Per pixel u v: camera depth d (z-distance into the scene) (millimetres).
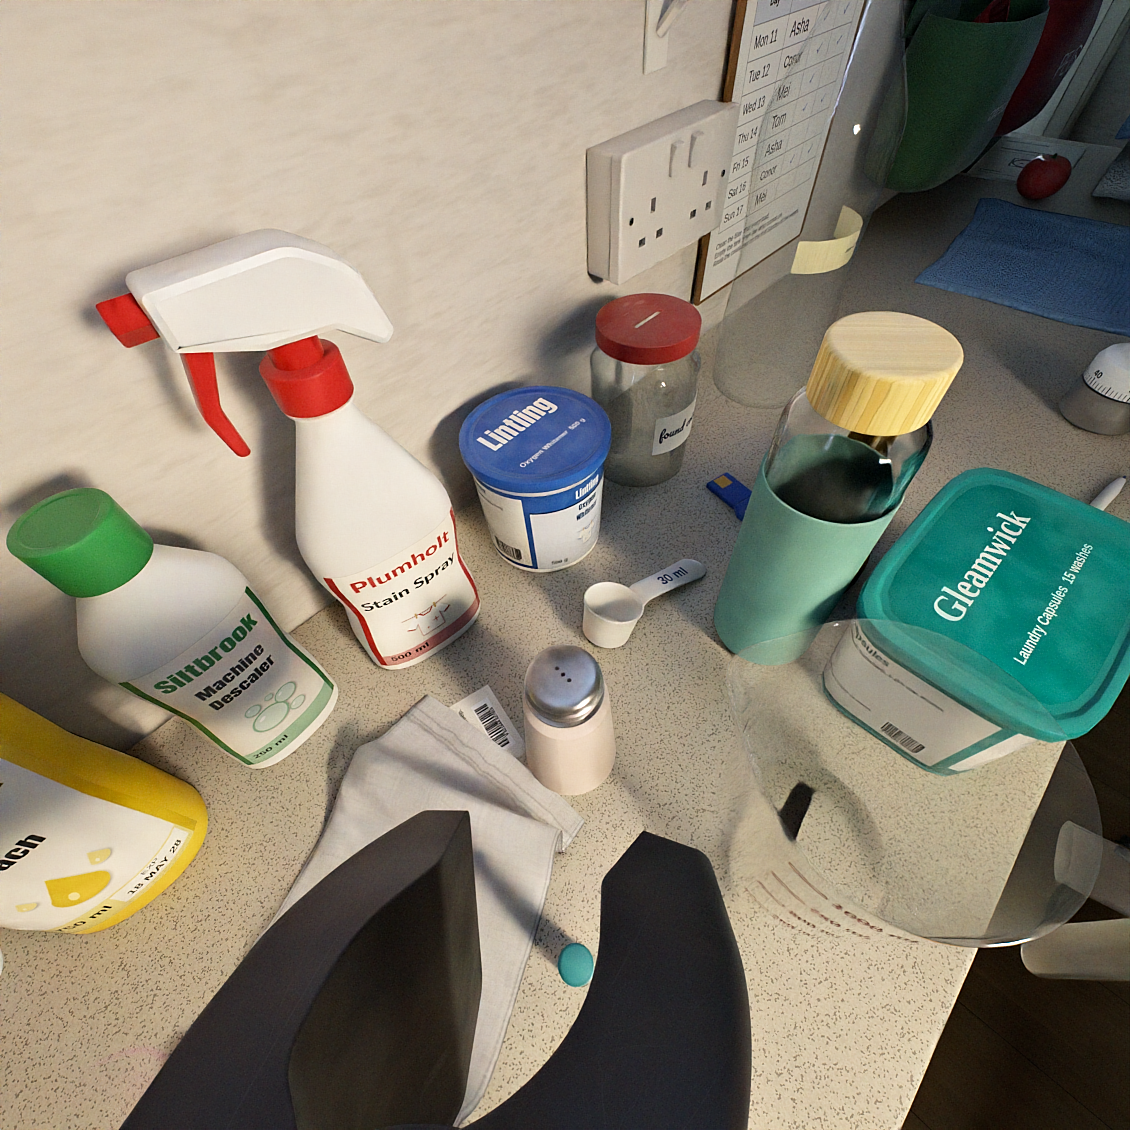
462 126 310
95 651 236
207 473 309
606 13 337
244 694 299
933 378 203
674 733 352
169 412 279
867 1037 259
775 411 544
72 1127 254
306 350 224
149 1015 278
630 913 101
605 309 418
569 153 372
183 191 237
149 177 227
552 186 376
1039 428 509
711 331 639
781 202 594
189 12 211
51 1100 261
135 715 359
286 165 259
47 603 285
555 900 299
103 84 205
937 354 211
